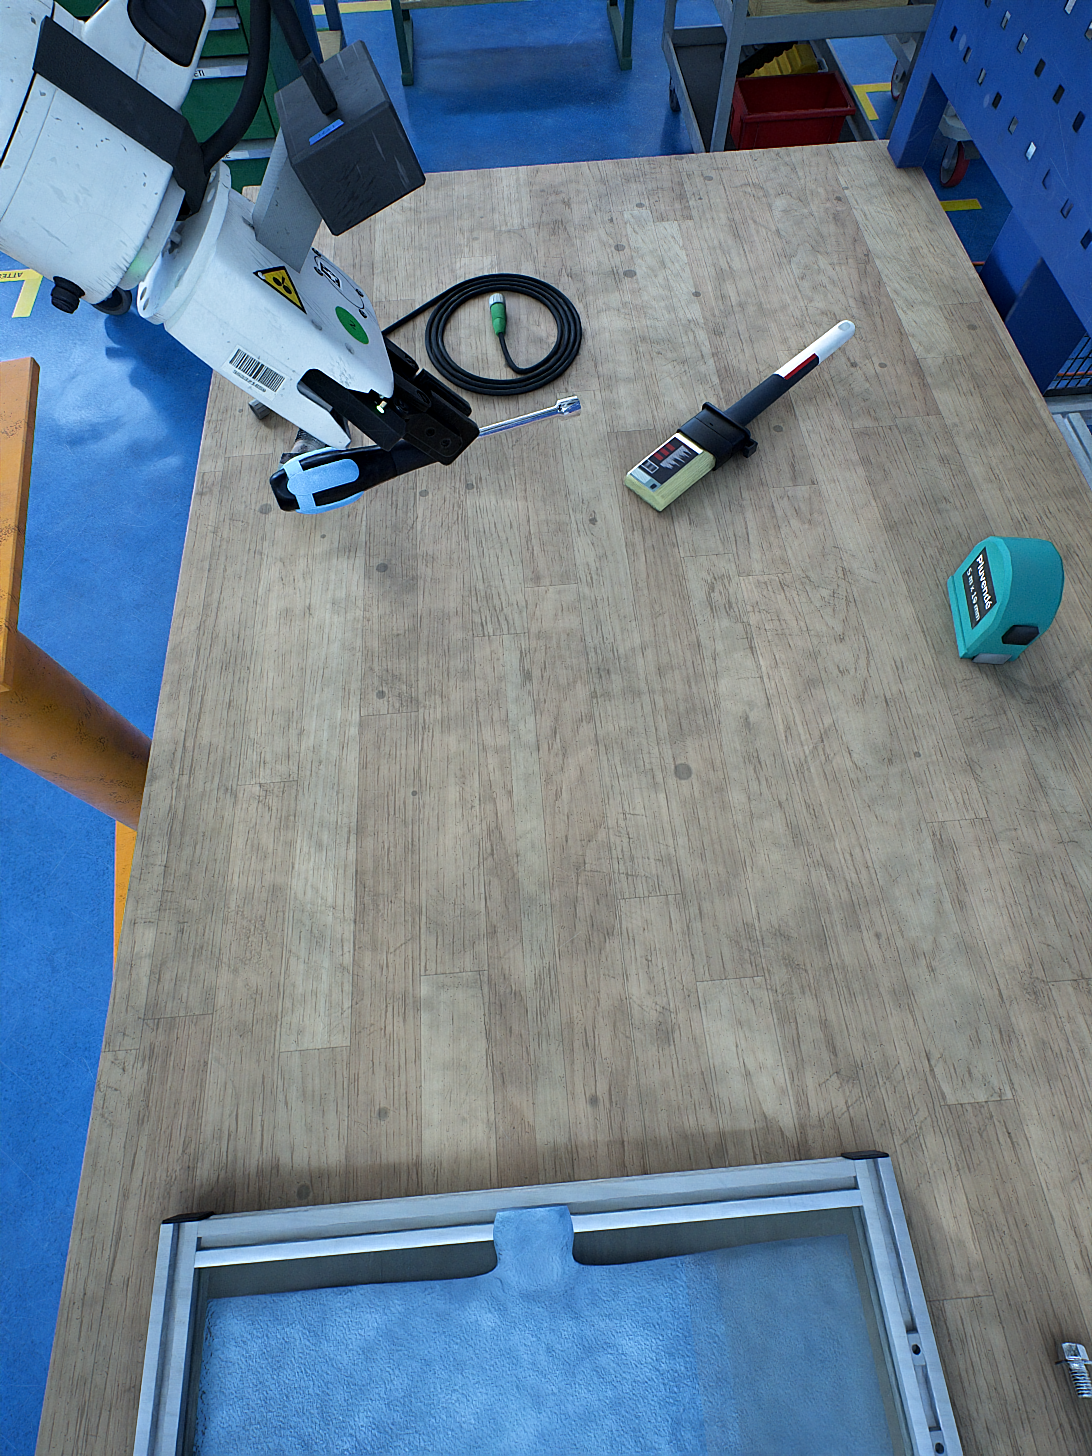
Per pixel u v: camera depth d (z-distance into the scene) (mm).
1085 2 524
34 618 1673
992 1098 420
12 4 250
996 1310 379
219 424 667
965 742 515
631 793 505
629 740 522
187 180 298
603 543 598
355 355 353
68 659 1623
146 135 277
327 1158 415
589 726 528
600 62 2670
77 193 273
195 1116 426
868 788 502
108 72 265
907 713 526
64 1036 1288
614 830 494
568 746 521
